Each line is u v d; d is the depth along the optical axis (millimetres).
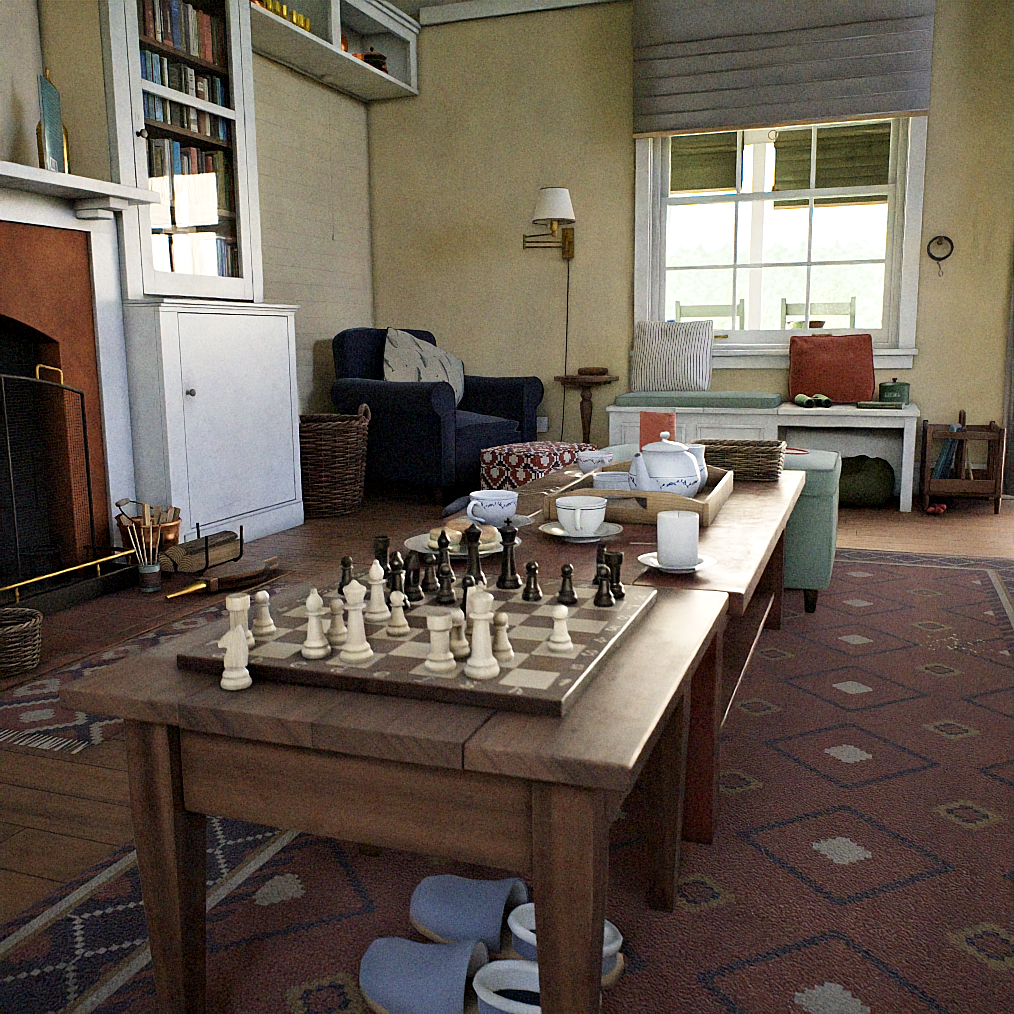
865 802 1588
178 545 3069
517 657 973
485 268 5214
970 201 4392
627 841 1473
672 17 4607
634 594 1208
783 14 4443
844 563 3257
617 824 1525
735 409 4394
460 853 890
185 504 3390
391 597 1046
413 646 1012
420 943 1143
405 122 5242
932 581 3007
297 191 4712
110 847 1483
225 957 1205
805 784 1654
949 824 1514
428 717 864
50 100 2866
